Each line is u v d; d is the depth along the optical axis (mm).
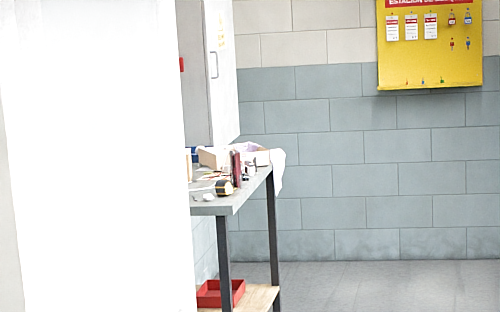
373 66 6702
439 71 6618
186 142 5969
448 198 6813
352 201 6942
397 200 6881
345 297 6290
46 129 1898
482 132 6669
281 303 6263
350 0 6631
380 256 6995
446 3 6510
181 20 5806
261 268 7012
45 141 1894
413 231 6911
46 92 1898
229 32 6364
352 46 6698
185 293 2722
